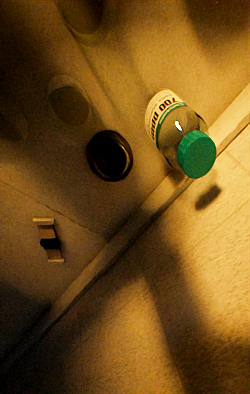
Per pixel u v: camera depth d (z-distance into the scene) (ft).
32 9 0.619
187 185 1.065
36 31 0.651
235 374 0.690
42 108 0.790
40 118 0.810
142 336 1.015
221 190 0.931
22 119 0.749
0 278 1.345
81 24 0.667
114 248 1.312
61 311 1.574
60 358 1.488
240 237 0.809
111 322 1.207
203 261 0.894
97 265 1.397
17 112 0.729
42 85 0.744
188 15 0.723
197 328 0.828
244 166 0.884
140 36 0.726
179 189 1.068
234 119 0.930
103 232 1.315
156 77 0.822
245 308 0.725
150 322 1.004
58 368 1.470
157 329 0.964
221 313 0.779
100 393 1.108
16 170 0.918
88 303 1.432
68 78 0.710
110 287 1.307
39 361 1.703
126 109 0.871
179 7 0.703
